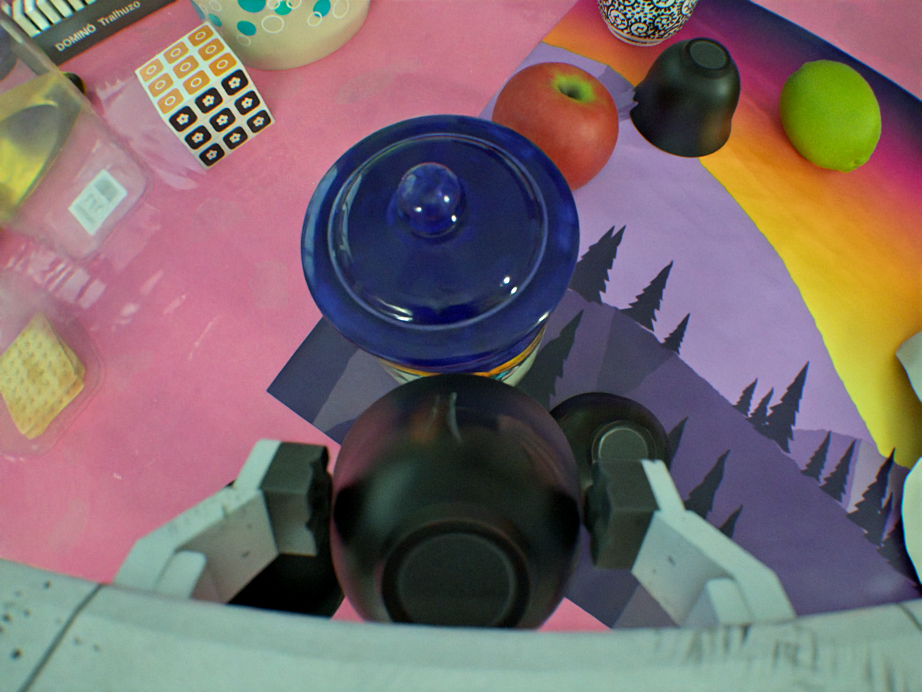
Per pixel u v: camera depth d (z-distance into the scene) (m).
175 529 0.079
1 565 0.059
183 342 0.291
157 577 0.070
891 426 0.257
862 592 0.236
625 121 0.310
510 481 0.096
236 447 0.275
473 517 0.089
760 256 0.286
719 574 0.080
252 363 0.286
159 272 0.304
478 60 0.330
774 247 0.286
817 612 0.236
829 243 0.285
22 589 0.056
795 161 0.300
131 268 0.306
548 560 0.095
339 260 0.165
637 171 0.302
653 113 0.291
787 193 0.295
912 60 0.321
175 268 0.303
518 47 0.331
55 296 0.305
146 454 0.276
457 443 0.100
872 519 0.245
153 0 0.356
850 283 0.279
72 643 0.051
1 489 0.274
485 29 0.337
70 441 0.280
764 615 0.070
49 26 0.332
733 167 0.300
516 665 0.057
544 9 0.340
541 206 0.168
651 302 0.281
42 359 0.272
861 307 0.275
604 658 0.058
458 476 0.095
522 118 0.244
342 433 0.273
